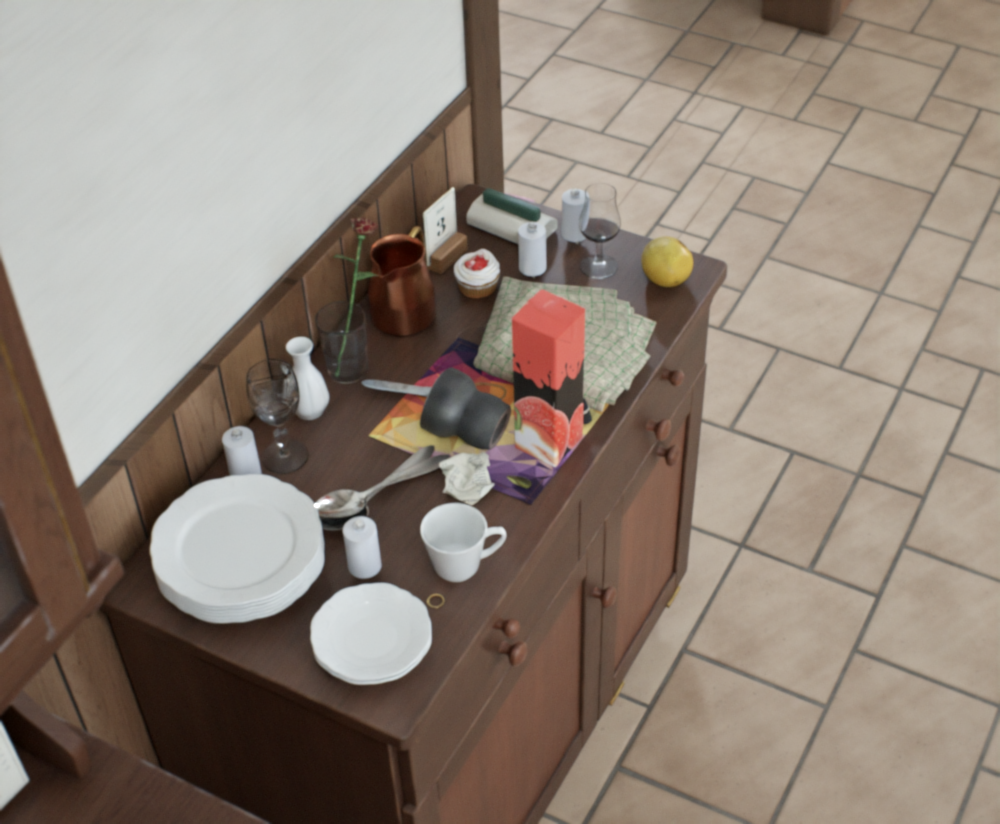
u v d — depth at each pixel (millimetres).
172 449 1964
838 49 4219
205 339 1959
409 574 1916
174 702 2024
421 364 2178
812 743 2683
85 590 1242
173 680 1978
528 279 2301
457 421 2021
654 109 4029
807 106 4028
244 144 1889
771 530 3022
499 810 2276
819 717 2720
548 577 2078
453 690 1883
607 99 4065
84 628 1916
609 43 4257
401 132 2244
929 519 3032
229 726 1988
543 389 1941
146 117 1695
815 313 3461
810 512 3052
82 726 1989
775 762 2657
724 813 2592
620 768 2659
